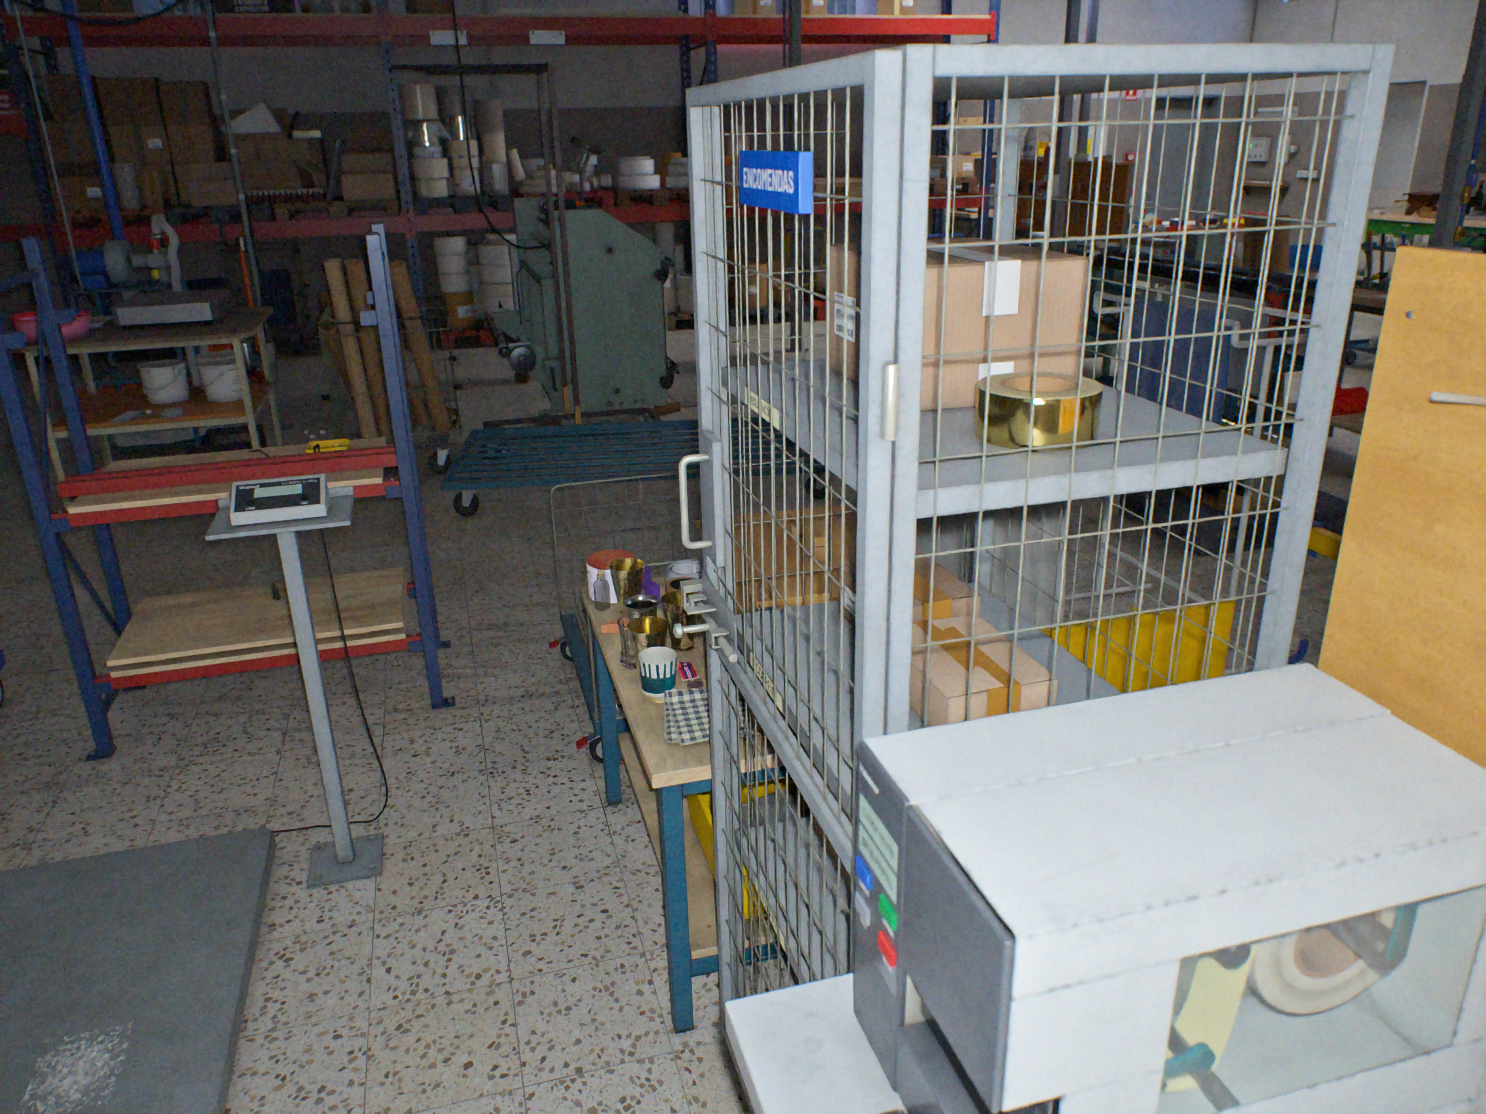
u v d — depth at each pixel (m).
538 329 8.427
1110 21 11.788
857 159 11.551
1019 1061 0.772
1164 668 2.334
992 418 1.209
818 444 1.270
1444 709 1.033
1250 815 0.849
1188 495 4.943
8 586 4.650
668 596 2.470
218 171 9.191
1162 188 12.809
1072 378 1.257
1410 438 1.034
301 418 7.403
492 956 2.466
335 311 5.568
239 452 3.566
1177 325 3.390
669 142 10.975
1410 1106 0.926
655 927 2.543
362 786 3.133
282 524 2.400
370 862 2.785
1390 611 1.080
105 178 6.240
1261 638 1.255
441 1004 2.332
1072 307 1.377
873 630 1.084
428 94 9.526
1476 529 0.978
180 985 2.290
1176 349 3.418
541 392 7.988
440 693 3.548
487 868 2.765
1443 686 1.031
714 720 1.852
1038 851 0.813
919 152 0.931
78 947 2.407
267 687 3.722
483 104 9.366
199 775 3.209
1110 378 7.002
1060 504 3.293
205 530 5.273
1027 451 1.192
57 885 2.613
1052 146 0.974
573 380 6.250
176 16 8.531
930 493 1.077
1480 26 4.576
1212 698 1.023
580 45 10.379
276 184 9.133
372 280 3.066
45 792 3.143
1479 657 0.990
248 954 2.383
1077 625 2.230
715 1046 2.207
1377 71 1.024
